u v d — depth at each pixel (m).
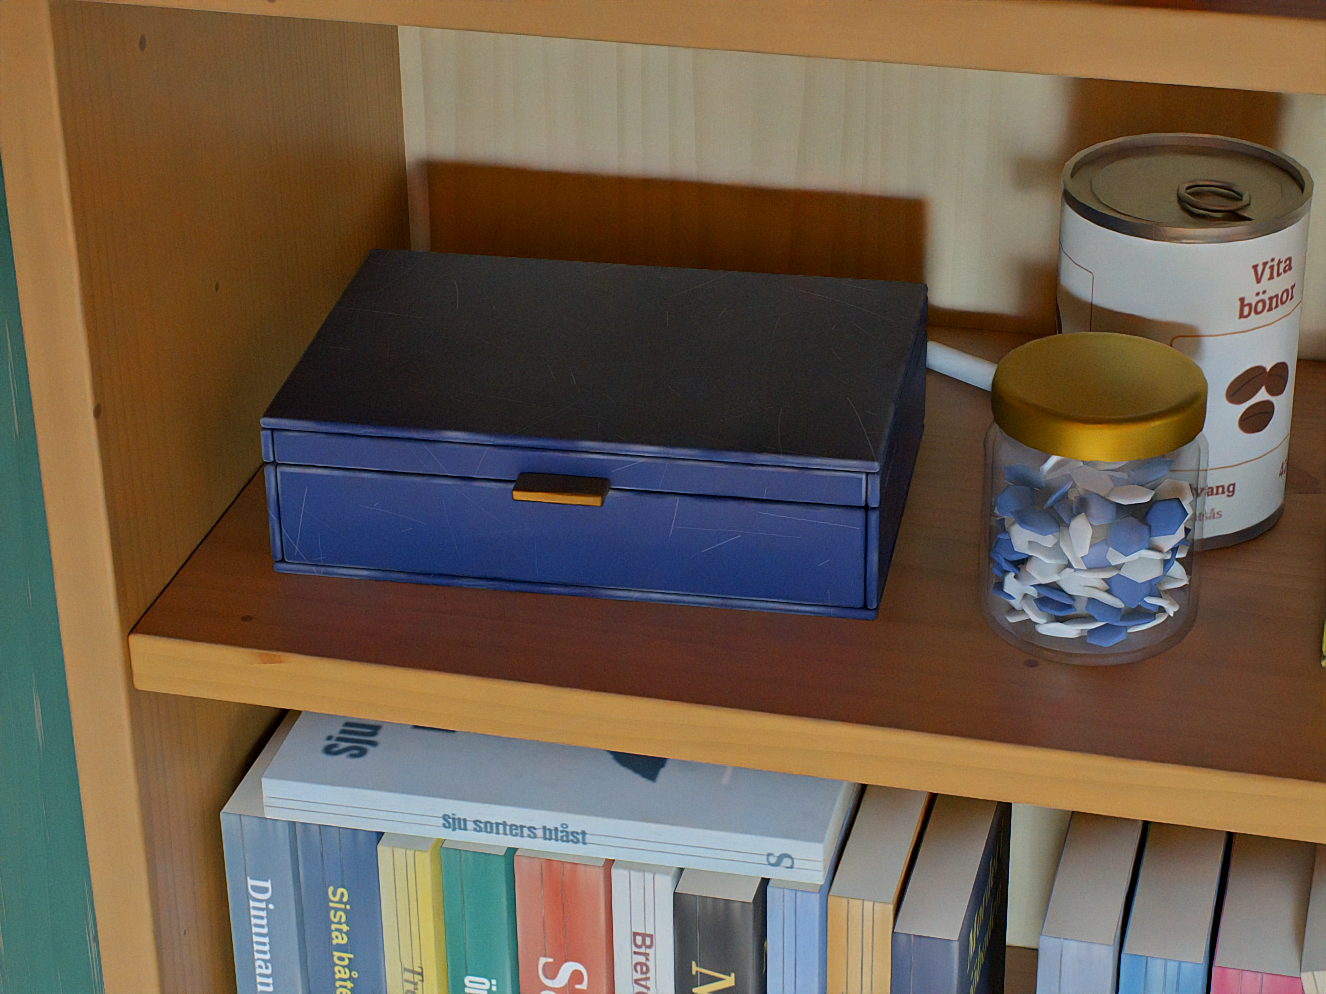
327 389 0.968
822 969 1.001
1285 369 0.967
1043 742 0.886
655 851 0.992
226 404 1.007
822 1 0.795
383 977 1.041
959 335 1.121
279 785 1.014
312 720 1.044
